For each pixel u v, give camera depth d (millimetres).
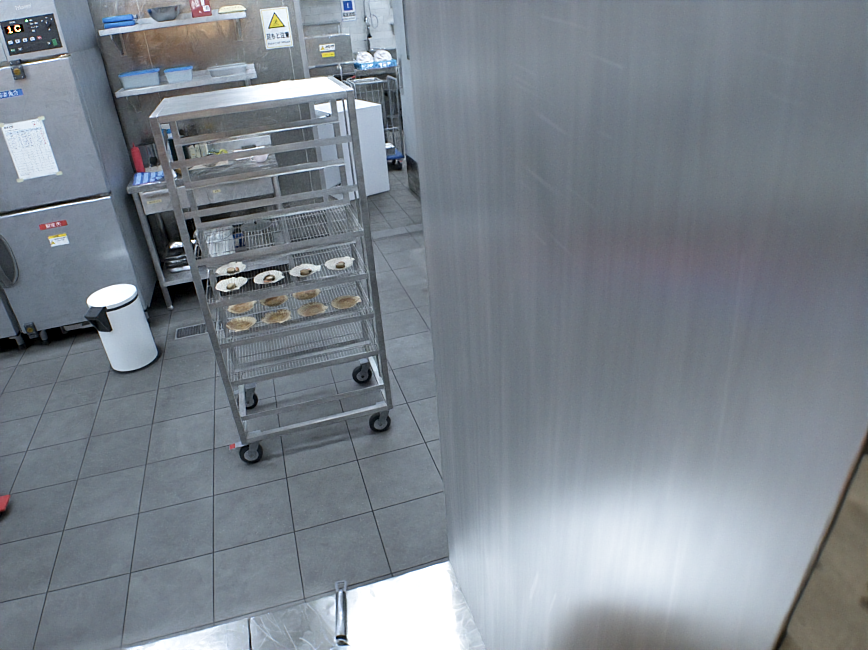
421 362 3086
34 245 3159
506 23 409
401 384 2927
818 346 212
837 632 224
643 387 339
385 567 1990
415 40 626
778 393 237
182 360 3264
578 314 399
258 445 2470
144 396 2979
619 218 327
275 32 3786
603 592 447
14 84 2781
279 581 1963
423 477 2357
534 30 373
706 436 290
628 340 344
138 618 1854
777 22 198
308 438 2614
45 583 1983
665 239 291
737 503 275
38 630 1816
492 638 866
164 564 2046
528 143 418
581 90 336
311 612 1009
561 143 372
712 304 267
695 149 256
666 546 345
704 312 274
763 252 230
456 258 649
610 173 326
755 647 277
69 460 2569
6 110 2822
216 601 1903
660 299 306
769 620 264
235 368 2726
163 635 1797
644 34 271
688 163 263
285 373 2343
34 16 2678
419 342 3260
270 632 978
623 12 282
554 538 529
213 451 2575
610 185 329
